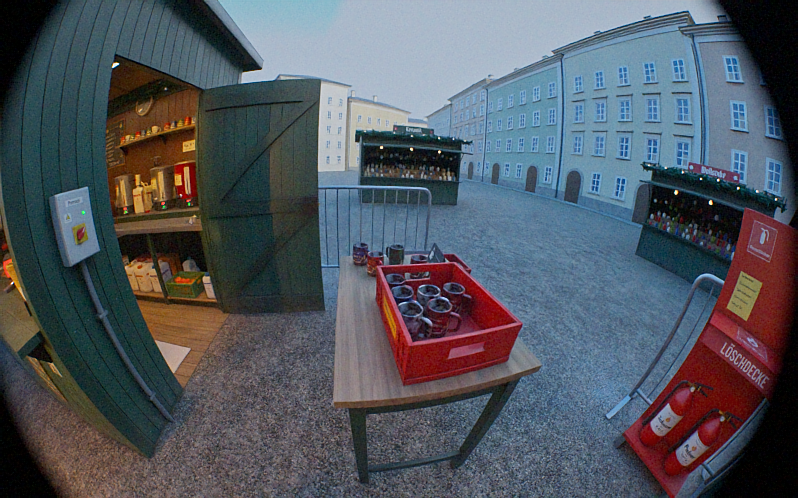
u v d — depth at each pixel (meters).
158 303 1.822
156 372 0.831
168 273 1.970
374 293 0.898
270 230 1.770
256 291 1.904
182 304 1.901
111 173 1.663
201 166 1.463
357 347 0.615
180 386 1.012
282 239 1.800
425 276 0.993
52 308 0.262
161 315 1.662
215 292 1.887
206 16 0.881
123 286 0.704
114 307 0.624
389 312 0.650
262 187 1.641
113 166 1.636
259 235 1.758
